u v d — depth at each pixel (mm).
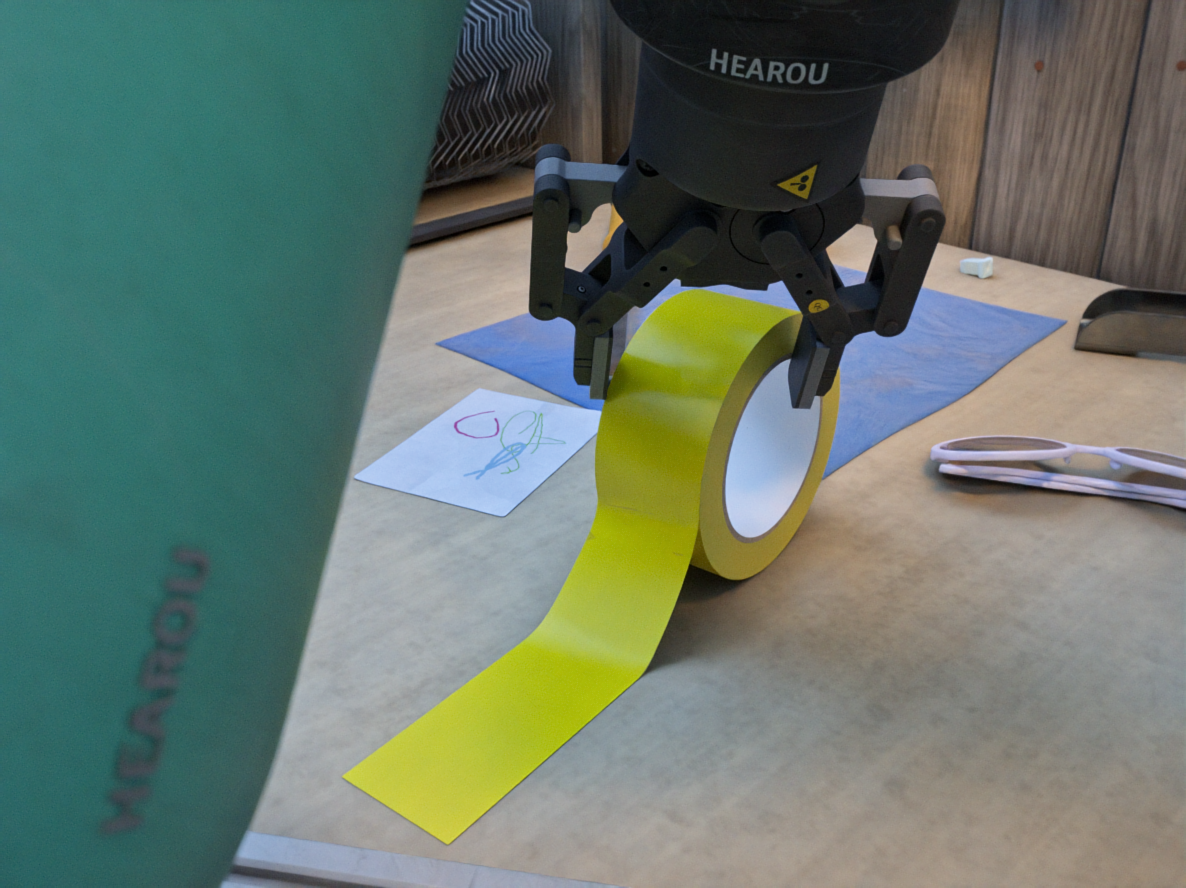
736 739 402
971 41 849
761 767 389
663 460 439
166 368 82
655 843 360
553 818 370
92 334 76
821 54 292
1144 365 684
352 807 376
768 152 330
